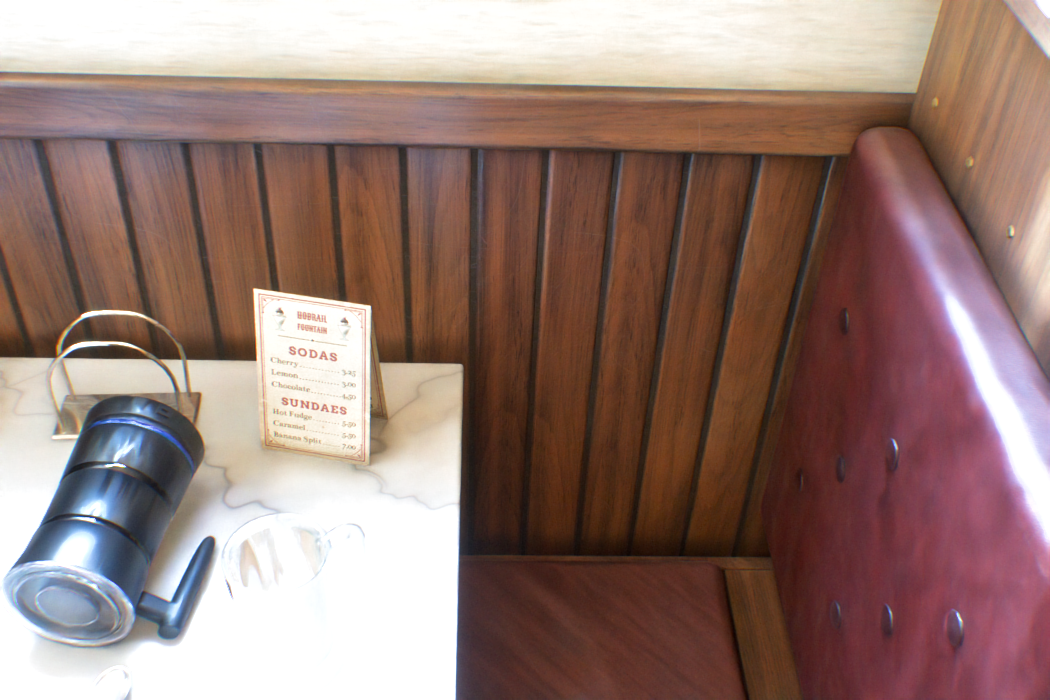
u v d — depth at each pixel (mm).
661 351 1232
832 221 1126
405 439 1120
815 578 1083
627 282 1169
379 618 962
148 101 1006
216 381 1172
